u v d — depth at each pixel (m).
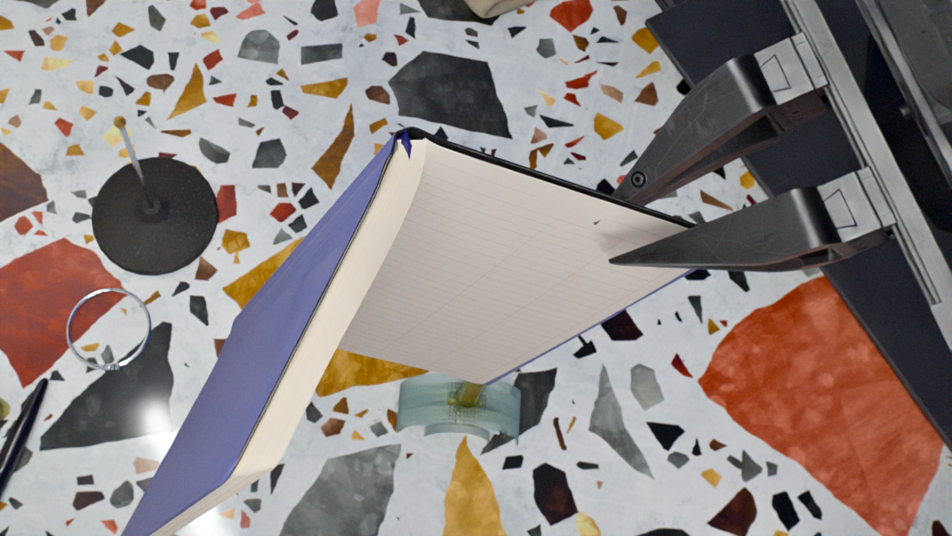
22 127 0.820
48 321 0.762
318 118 0.833
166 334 0.762
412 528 0.718
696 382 0.764
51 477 0.721
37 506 0.713
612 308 0.467
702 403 0.759
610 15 0.881
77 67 0.841
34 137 0.817
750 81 0.363
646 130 0.841
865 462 0.747
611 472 0.737
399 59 0.856
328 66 0.851
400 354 0.552
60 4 0.863
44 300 0.768
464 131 0.834
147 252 0.773
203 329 0.764
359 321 0.520
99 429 0.734
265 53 0.853
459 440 0.742
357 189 0.393
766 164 0.804
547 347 0.515
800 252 0.349
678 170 0.386
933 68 0.265
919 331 0.758
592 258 0.429
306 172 0.815
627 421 0.752
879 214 0.346
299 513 0.718
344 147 0.824
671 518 0.727
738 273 0.798
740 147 0.396
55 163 0.809
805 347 0.778
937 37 0.264
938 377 0.746
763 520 0.729
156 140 0.820
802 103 0.372
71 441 0.730
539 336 0.505
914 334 0.757
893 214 0.345
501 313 0.486
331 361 0.759
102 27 0.856
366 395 0.751
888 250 0.781
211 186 0.807
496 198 0.400
